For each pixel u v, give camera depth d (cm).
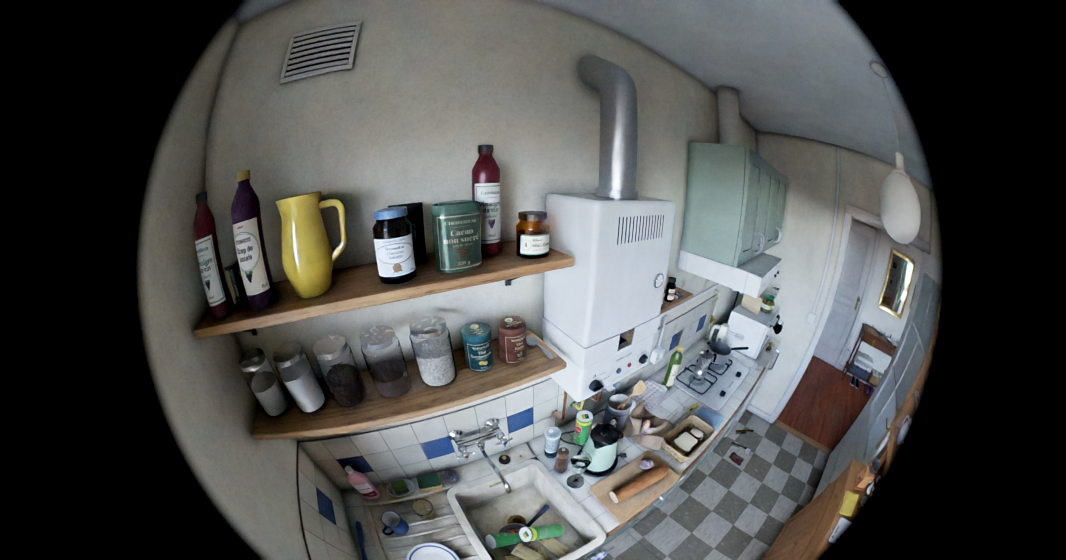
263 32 18.4
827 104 58.0
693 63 85.1
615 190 72.8
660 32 66.0
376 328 57.4
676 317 148.3
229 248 35.1
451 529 64.9
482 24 52.3
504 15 53.8
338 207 41.3
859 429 68.2
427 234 65.5
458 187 66.1
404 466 79.7
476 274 53.5
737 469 140.3
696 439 98.0
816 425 143.0
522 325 71.7
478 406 89.5
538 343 83.5
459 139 62.1
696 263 121.4
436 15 45.3
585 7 57.9
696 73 95.2
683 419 116.6
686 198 119.4
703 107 111.5
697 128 112.2
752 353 156.3
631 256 73.2
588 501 79.8
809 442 129.2
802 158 132.9
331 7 28.3
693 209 117.3
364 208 55.1
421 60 49.3
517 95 65.5
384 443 72.9
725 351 155.6
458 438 85.1
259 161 35.4
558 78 69.4
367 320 62.5
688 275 141.7
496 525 79.9
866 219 89.5
